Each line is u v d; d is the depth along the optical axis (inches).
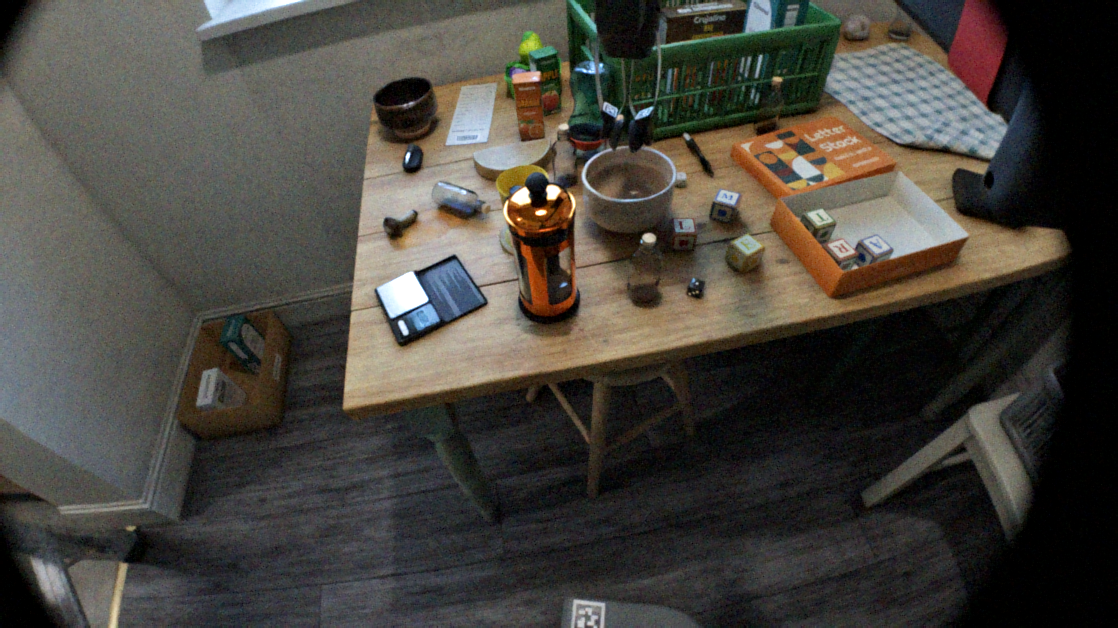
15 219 36.49
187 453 53.56
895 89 34.51
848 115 32.91
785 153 29.46
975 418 28.62
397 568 44.47
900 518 40.71
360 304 27.11
